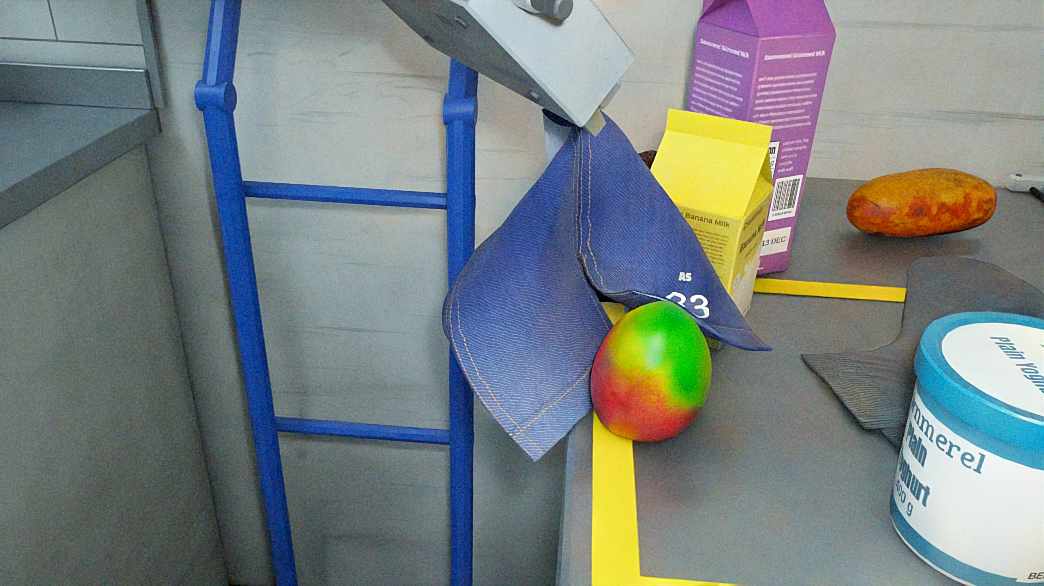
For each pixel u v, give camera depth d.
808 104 0.582
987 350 0.364
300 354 1.085
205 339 1.086
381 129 0.929
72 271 0.831
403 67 0.893
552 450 1.125
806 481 0.428
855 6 0.826
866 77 0.858
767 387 0.505
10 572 0.768
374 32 0.878
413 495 1.185
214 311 1.064
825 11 0.567
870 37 0.839
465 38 0.343
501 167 0.938
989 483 0.338
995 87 0.852
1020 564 0.350
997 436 0.325
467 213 0.708
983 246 0.711
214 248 1.020
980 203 0.689
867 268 0.663
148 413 1.004
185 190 0.985
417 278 1.016
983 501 0.343
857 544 0.389
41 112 0.901
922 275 0.646
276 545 0.917
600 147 0.449
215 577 1.240
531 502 1.173
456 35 0.352
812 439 0.460
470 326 0.449
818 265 0.665
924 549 0.376
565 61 0.325
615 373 0.406
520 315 0.448
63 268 0.816
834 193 0.817
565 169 0.437
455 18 0.311
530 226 0.441
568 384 0.469
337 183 0.964
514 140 0.922
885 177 0.703
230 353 1.093
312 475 1.183
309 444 1.156
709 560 0.376
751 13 0.542
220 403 1.135
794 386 0.507
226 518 1.238
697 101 0.608
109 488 0.928
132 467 0.975
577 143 0.437
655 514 0.402
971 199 0.686
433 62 0.888
